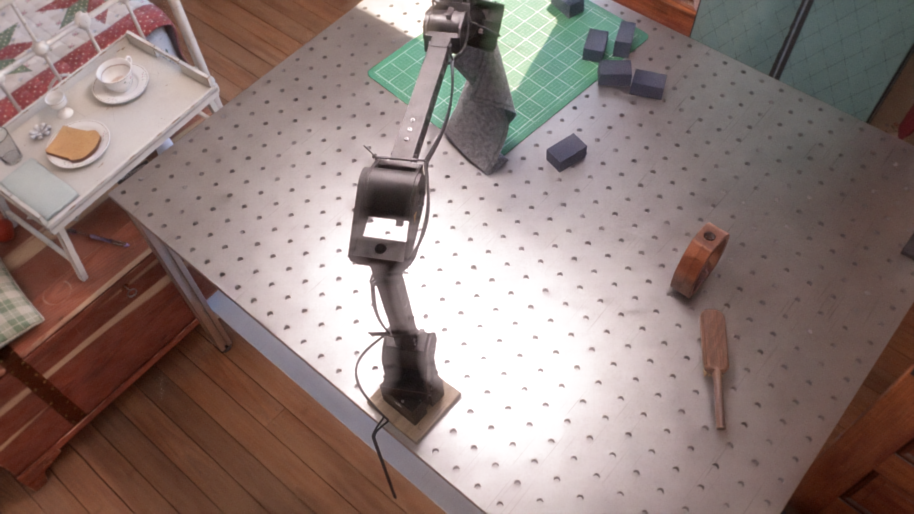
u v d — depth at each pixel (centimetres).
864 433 171.8
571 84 197.0
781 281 163.9
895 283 162.4
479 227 174.9
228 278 170.6
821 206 173.7
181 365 249.8
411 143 114.9
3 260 211.3
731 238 170.2
